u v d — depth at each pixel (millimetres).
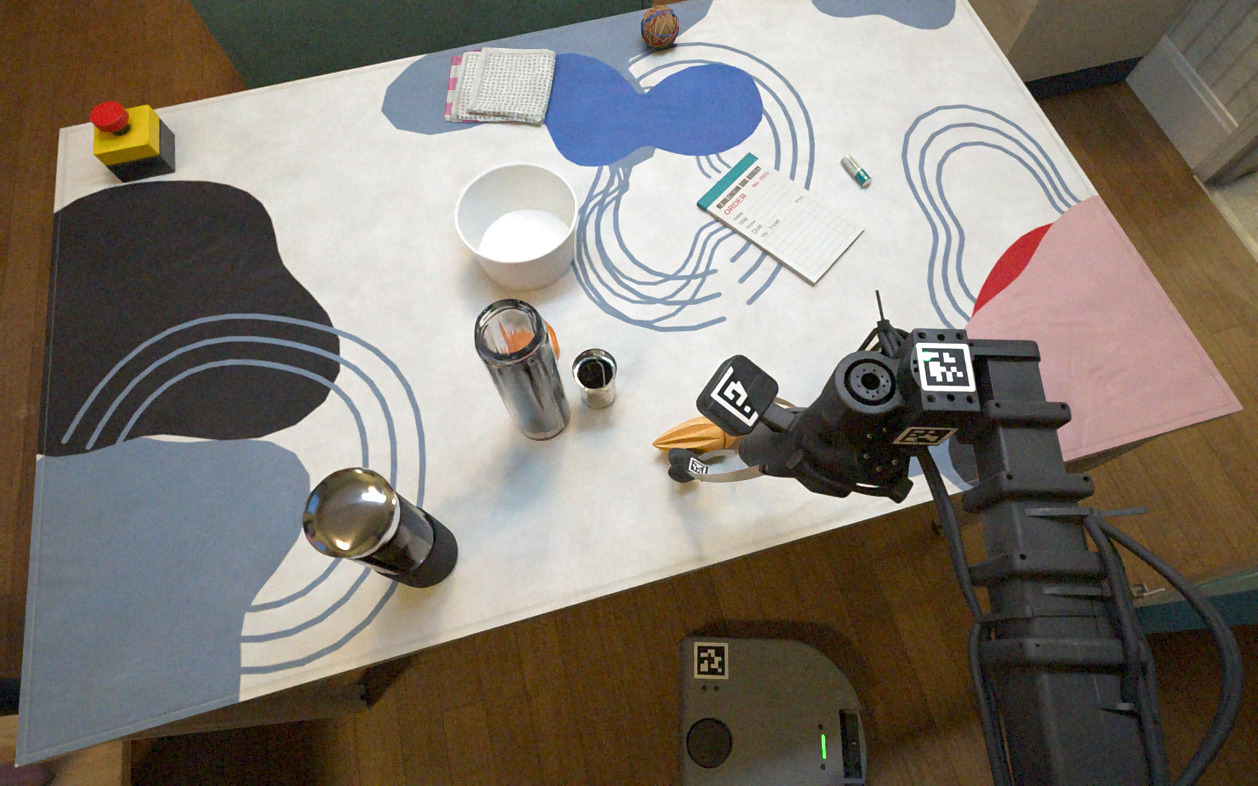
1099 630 336
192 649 664
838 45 976
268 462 738
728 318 803
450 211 867
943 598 1380
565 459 737
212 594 684
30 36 2027
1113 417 751
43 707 645
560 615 1373
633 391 768
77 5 2078
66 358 789
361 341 795
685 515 712
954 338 391
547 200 837
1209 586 1087
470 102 915
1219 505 1451
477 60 956
